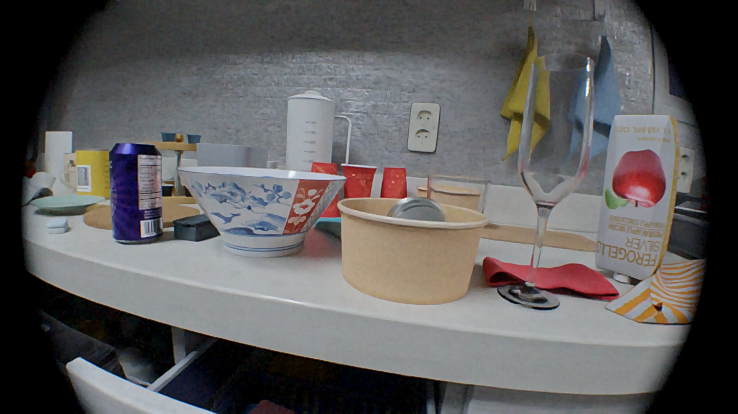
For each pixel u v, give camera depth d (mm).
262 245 329
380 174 792
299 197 300
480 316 237
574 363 208
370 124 790
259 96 828
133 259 287
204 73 845
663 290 288
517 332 215
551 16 673
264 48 804
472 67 726
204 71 844
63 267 284
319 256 355
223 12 807
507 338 214
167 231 401
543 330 218
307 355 244
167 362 586
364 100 783
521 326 223
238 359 411
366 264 256
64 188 696
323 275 297
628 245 315
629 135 301
